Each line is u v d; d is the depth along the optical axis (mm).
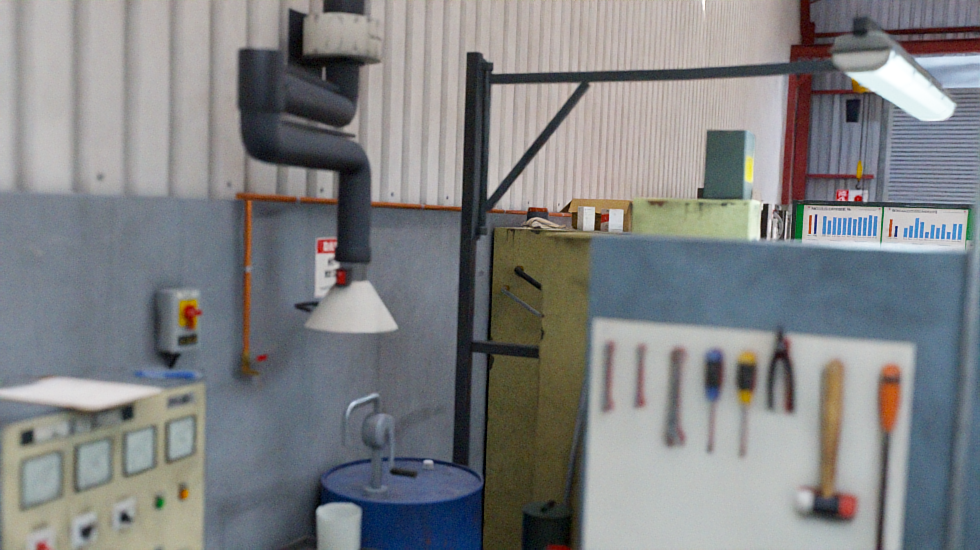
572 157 5947
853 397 1832
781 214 10637
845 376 1836
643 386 1998
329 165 2821
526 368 4734
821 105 17122
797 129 16991
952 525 1767
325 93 2868
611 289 2031
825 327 1862
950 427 1782
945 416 1785
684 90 8718
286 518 3303
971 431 1769
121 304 2539
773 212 10474
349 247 3041
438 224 4231
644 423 2002
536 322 4698
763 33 12908
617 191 6983
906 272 1797
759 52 12696
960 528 1768
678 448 1976
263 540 3189
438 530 3170
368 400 3124
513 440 4785
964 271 1758
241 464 3054
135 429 2128
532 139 5298
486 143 3557
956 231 5261
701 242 1949
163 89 2671
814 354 1856
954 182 16259
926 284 1785
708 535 1961
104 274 2478
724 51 10450
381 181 3859
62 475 1949
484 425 4859
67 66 2366
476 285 4654
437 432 4360
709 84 9758
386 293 3843
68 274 2372
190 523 2317
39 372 2311
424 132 4154
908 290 1798
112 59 2496
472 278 3619
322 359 3445
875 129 16752
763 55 13077
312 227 3332
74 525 1985
